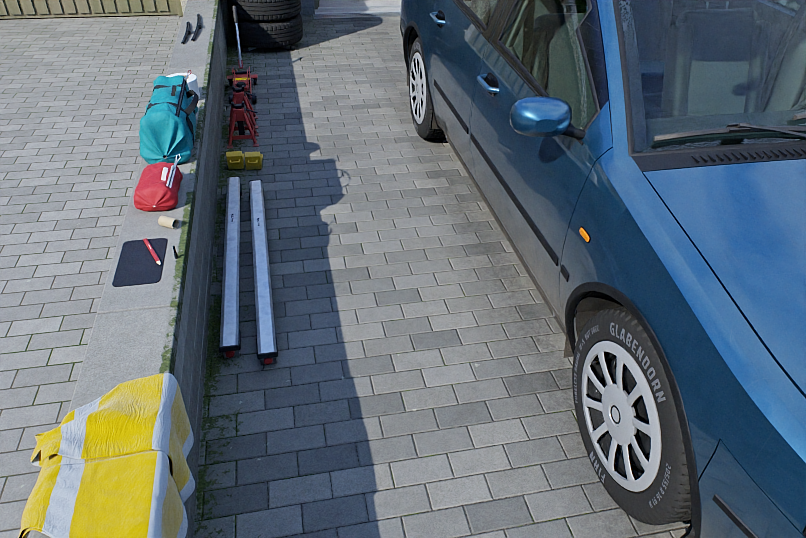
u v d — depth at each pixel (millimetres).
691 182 1699
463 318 2646
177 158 2499
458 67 2989
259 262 2762
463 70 2921
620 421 1813
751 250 1513
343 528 1859
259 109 4407
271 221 3219
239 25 5270
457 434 2151
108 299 1834
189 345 2088
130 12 6207
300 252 3003
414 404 2254
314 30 5989
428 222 3255
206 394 2265
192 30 4025
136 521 1258
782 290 1424
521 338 2554
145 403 1504
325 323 2595
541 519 1901
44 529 1237
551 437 2152
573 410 2253
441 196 3477
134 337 1708
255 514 1887
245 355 2432
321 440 2115
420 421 2192
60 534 1235
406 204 3397
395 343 2510
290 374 2361
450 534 1853
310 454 2068
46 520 1254
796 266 1471
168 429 1471
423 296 2758
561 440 2142
